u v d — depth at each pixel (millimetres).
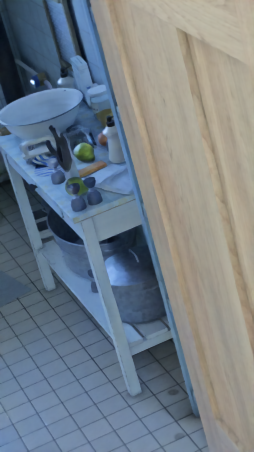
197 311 2264
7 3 6061
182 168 1998
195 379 2432
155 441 4056
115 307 4171
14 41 6214
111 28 2044
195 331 2313
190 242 2126
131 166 3691
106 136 4241
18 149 4648
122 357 4252
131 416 4220
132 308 4328
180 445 4002
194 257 2138
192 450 3962
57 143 4147
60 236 5000
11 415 4412
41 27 5580
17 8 5894
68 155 4112
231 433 2353
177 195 2092
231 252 1876
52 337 4847
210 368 2334
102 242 4929
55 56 5540
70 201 4084
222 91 1661
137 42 1975
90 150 4344
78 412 4323
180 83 1787
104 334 4768
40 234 5656
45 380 4570
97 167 4260
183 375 4070
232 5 1465
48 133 4618
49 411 4375
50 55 5624
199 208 1990
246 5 1421
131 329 4336
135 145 2187
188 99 1778
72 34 4997
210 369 2337
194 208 2019
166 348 4563
